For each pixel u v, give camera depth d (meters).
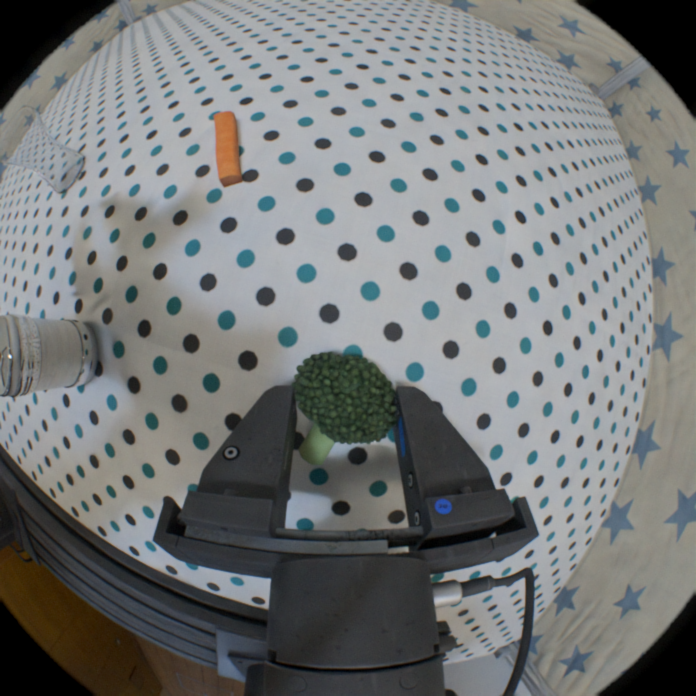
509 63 0.188
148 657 0.830
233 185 0.172
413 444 0.125
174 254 0.170
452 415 0.187
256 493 0.102
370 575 0.065
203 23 0.152
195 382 0.174
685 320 0.150
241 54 0.164
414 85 0.179
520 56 0.190
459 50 0.182
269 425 0.132
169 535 0.080
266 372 0.177
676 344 0.165
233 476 0.107
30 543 0.113
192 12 0.145
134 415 0.170
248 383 0.177
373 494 0.185
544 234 0.191
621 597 0.108
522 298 0.190
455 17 0.180
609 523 0.198
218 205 0.172
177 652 0.135
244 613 0.166
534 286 0.191
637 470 0.189
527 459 0.194
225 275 0.174
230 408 0.176
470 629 0.200
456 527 0.087
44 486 0.159
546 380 0.193
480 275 0.187
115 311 0.167
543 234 0.191
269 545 0.085
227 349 0.175
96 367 0.166
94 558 0.135
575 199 0.194
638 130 0.152
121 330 0.168
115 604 0.132
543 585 0.206
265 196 0.174
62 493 0.162
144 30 0.136
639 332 0.206
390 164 0.180
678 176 0.106
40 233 0.153
